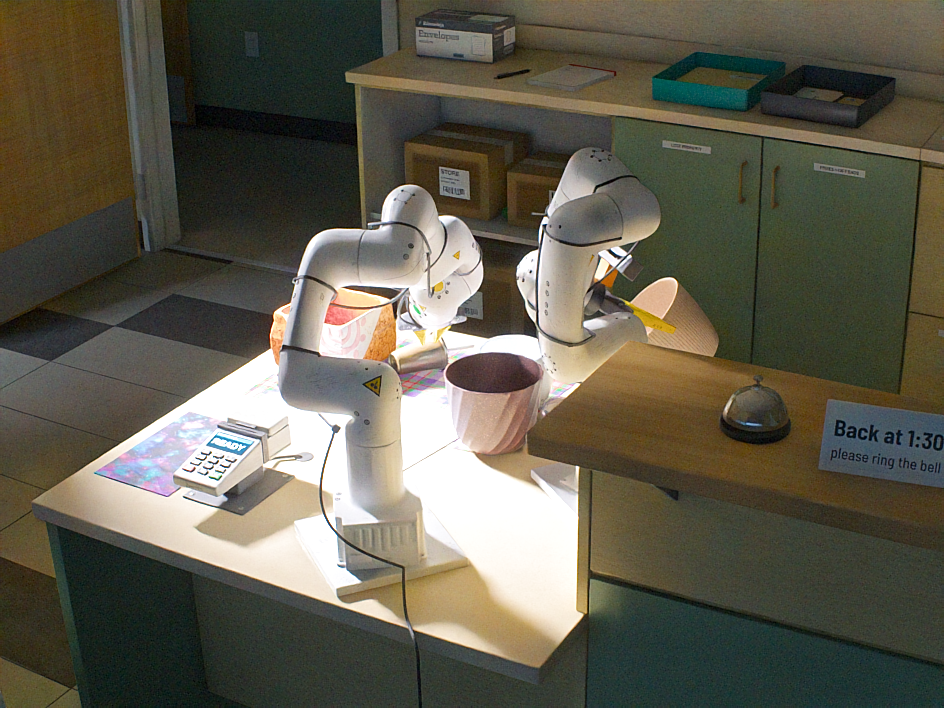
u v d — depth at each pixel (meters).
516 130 4.465
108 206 5.146
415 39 4.534
